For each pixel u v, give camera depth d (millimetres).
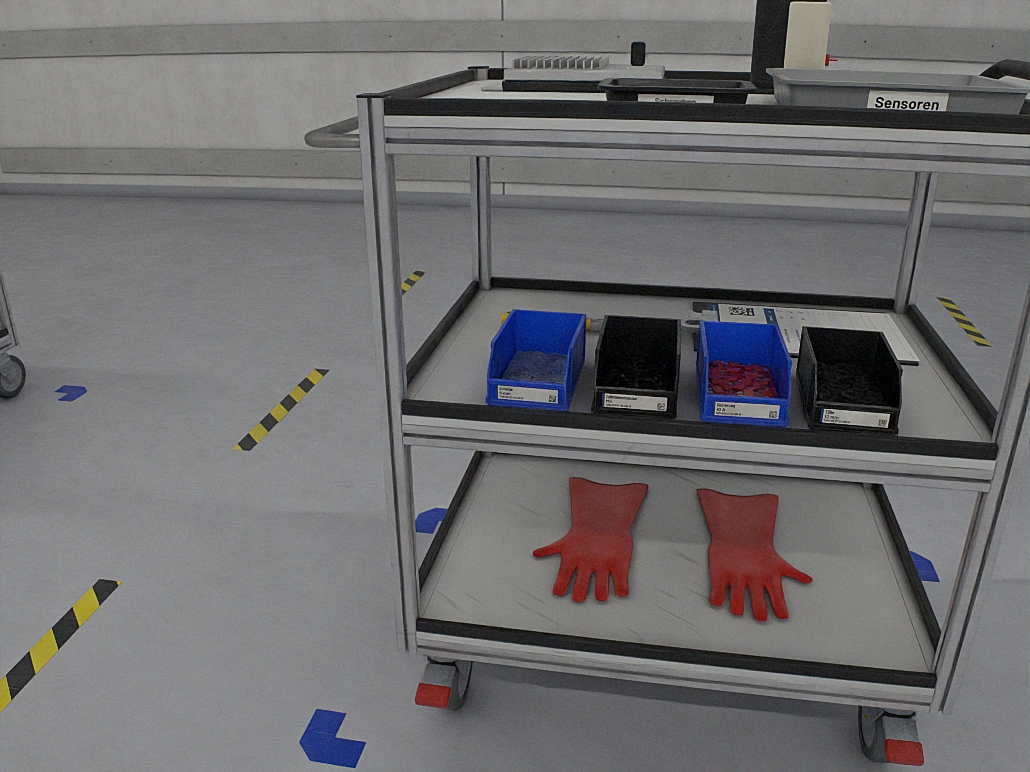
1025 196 4176
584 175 4539
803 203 4411
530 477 1591
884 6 3977
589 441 1026
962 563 1024
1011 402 916
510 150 905
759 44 1174
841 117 833
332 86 4607
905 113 820
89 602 1556
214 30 4575
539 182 4597
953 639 1046
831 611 1229
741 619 1215
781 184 4375
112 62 4769
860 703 1109
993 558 992
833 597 1258
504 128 897
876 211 4357
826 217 4415
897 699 1097
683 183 4463
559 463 1640
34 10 4725
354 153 4714
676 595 1267
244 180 4914
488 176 1463
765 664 1111
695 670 1135
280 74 4630
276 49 4559
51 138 5025
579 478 1566
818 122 839
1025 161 825
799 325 1342
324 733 1275
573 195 4612
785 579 1300
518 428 1036
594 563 1327
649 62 4273
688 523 1446
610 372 1126
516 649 1175
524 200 4668
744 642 1170
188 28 4595
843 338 1127
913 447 955
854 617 1215
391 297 997
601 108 871
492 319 1383
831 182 4325
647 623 1209
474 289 1494
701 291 1477
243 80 4679
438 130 910
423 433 1063
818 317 1378
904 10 3967
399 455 1082
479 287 1537
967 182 4202
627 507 1475
